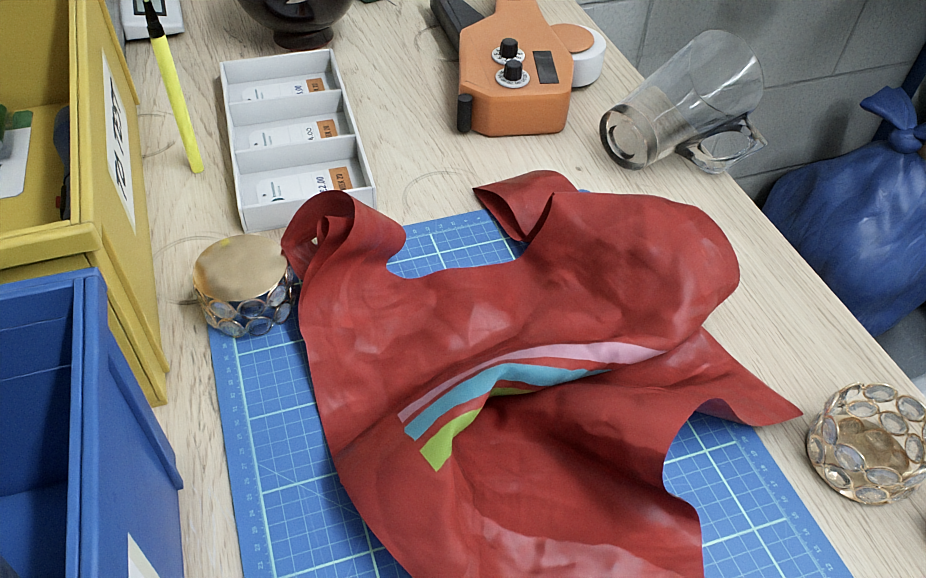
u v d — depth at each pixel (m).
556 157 0.610
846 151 1.632
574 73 0.654
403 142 0.621
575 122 0.642
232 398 0.450
